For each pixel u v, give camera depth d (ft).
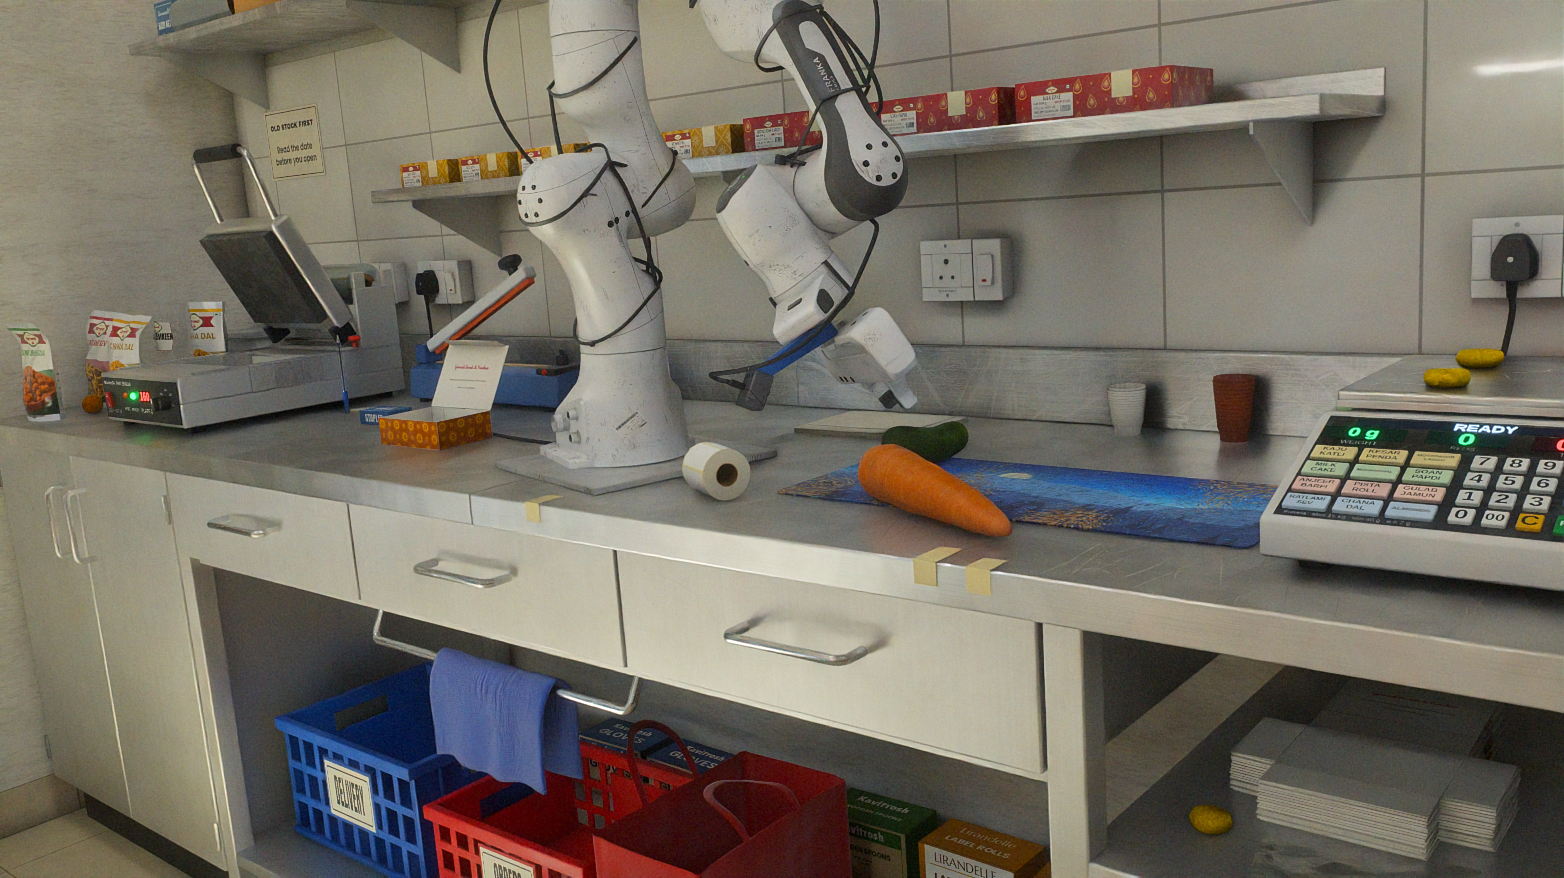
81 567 8.056
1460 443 3.457
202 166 9.759
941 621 3.874
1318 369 5.021
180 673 7.401
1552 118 4.419
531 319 8.075
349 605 8.001
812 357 6.625
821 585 4.155
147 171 9.453
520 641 5.258
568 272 5.296
